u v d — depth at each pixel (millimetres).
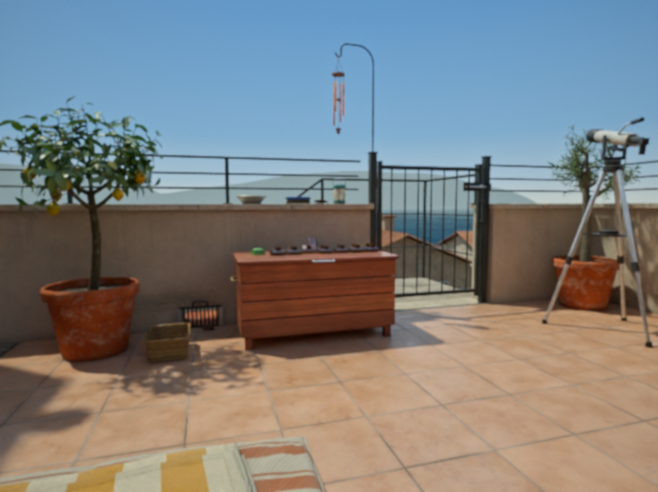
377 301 2449
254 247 2775
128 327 2265
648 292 3080
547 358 2144
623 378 1894
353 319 2416
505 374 1942
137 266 2583
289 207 2788
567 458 1296
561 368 2012
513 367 2026
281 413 1582
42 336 2470
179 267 2653
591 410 1599
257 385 1830
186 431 1457
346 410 1604
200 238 2673
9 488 577
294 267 2290
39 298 2448
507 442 1384
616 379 1883
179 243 2640
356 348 2302
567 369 1999
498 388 1794
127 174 2330
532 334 2544
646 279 3091
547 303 3348
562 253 3503
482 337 2489
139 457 677
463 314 3017
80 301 2018
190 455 656
